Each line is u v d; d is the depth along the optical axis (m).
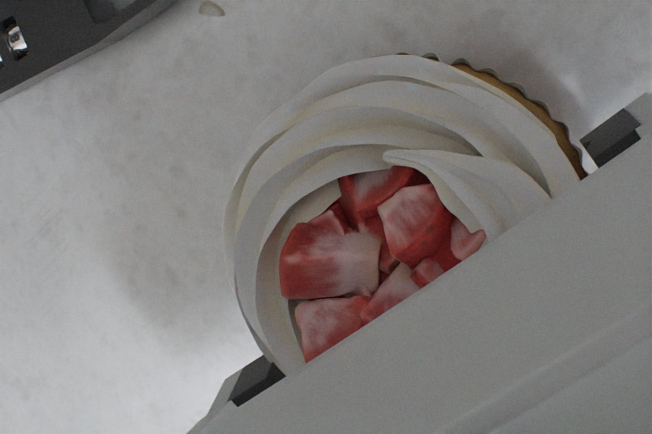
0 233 0.210
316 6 0.172
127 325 0.206
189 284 0.198
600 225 0.081
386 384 0.084
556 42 0.160
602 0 0.156
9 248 0.210
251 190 0.143
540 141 0.130
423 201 0.127
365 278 0.134
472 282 0.092
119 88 0.190
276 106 0.180
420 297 0.099
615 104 0.160
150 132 0.190
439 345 0.084
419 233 0.126
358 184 0.136
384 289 0.132
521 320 0.076
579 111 0.163
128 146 0.193
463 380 0.074
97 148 0.195
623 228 0.077
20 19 0.177
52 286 0.210
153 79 0.187
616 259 0.073
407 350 0.088
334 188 0.139
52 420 0.222
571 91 0.162
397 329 0.095
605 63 0.159
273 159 0.139
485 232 0.119
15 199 0.206
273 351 0.144
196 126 0.187
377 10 0.169
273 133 0.145
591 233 0.081
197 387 0.205
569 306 0.072
